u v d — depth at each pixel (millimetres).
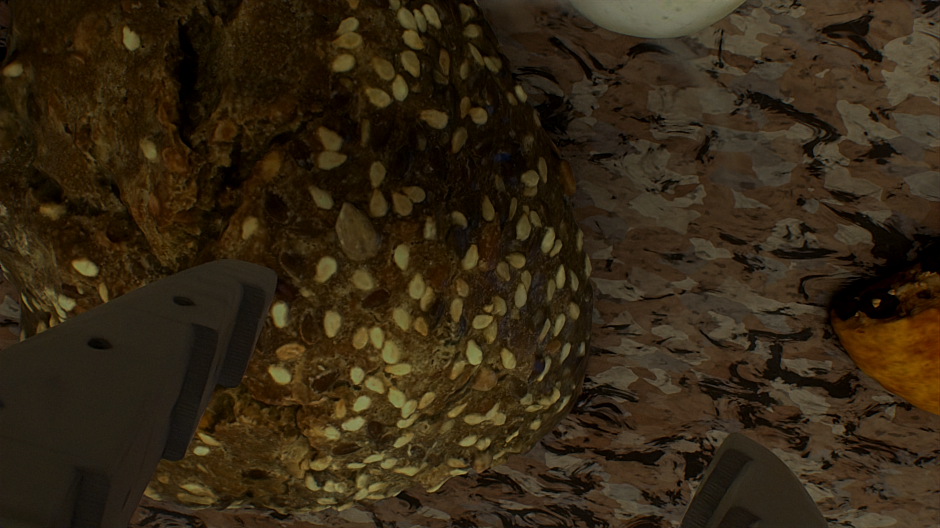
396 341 160
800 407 212
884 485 221
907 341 187
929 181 187
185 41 153
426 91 153
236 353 96
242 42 150
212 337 83
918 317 183
